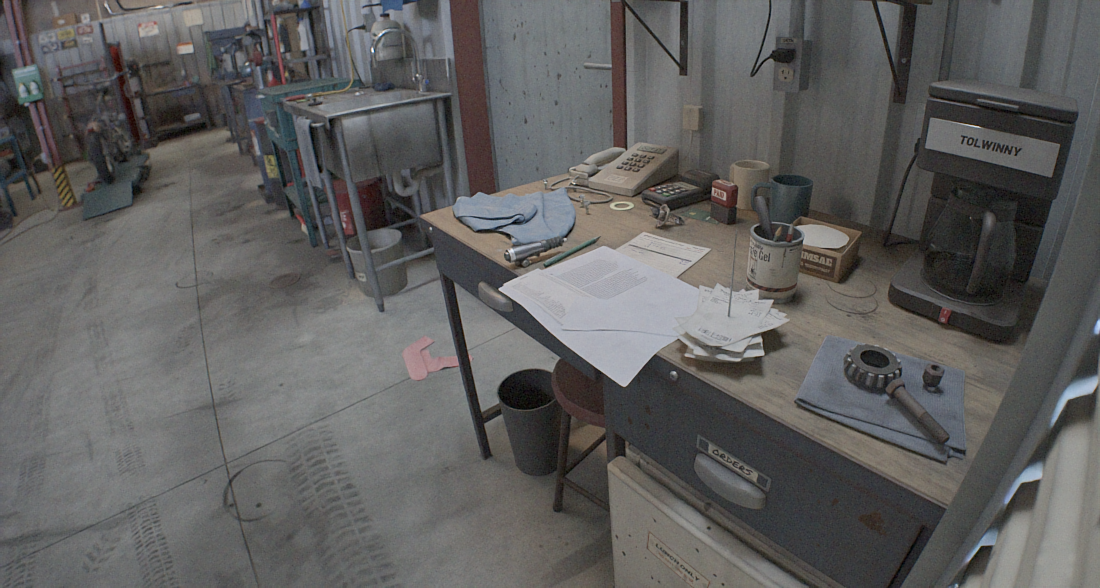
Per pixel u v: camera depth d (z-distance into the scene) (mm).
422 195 2775
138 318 2009
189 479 1206
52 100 6090
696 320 608
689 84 1232
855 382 526
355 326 2004
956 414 475
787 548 562
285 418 1484
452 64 2044
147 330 1917
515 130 2027
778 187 910
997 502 297
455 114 2140
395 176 2157
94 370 1616
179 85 7548
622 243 902
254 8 5737
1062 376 257
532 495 1270
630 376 596
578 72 1642
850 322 658
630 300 716
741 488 566
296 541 1079
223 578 950
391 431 1466
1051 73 677
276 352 1816
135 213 3566
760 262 692
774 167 1108
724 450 587
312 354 1815
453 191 2188
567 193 1146
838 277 753
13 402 1368
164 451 1287
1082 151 659
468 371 1246
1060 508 198
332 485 1256
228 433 1396
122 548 955
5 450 1148
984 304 618
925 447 441
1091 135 642
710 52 1142
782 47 940
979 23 732
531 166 2025
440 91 2061
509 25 1831
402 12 2217
